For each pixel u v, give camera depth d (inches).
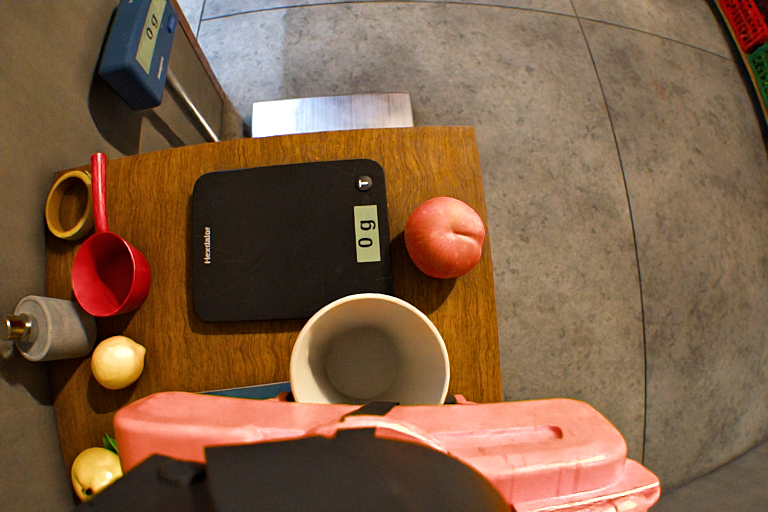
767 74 55.17
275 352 18.18
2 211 14.01
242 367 17.98
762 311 56.81
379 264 18.28
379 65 56.96
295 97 55.47
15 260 15.11
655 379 53.63
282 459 2.94
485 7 59.93
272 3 57.57
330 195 18.54
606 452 4.79
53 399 16.82
